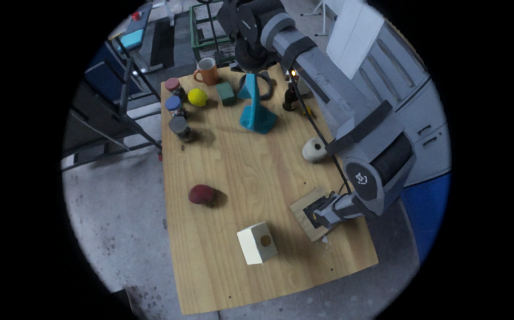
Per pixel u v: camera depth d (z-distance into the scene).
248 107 0.737
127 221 1.405
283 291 0.513
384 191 0.190
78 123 0.943
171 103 0.635
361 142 0.185
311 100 0.748
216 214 0.597
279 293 0.511
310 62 0.205
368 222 1.374
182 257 0.551
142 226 1.392
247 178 0.637
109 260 1.289
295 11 2.365
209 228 0.582
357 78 1.623
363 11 1.231
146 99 1.831
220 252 0.556
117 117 0.950
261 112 0.727
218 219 0.591
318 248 0.554
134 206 1.449
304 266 0.537
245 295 0.511
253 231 0.349
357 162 0.202
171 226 0.584
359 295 1.186
